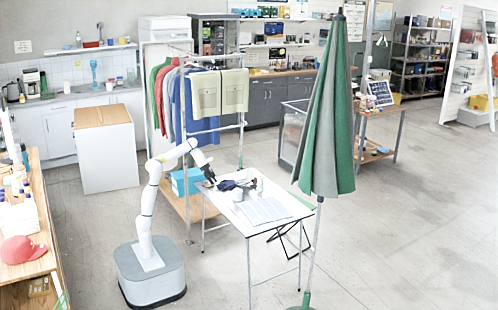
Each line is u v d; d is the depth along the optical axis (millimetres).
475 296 2747
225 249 3275
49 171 4457
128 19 4879
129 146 4010
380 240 3460
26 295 2022
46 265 1839
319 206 2056
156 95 3427
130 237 3352
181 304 2649
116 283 2794
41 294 2033
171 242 2847
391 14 7590
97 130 3784
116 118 3983
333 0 6607
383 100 4782
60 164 4605
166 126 3374
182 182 3578
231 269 3037
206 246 3301
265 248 3312
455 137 6218
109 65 4966
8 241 1825
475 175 4835
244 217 2494
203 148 5312
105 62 4920
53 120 4305
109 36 4825
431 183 4575
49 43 4425
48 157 4425
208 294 2761
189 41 3703
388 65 8109
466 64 6611
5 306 1922
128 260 2618
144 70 3562
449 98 6659
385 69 7810
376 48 7717
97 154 3880
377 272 3042
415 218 3822
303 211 2589
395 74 8007
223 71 2785
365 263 3150
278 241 3413
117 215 3667
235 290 2816
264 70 5887
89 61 4794
